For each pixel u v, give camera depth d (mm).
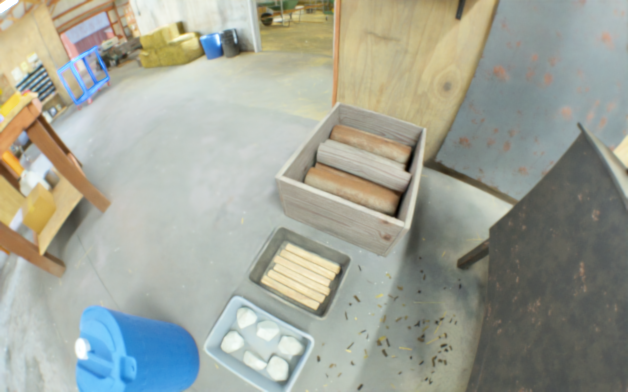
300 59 2173
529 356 211
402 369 555
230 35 2155
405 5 544
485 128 731
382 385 528
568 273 208
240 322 622
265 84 1747
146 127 1474
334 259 789
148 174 1117
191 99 1693
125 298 670
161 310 664
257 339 630
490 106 649
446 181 1042
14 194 682
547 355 170
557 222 280
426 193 994
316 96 1567
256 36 2303
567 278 206
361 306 702
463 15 464
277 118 1385
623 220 101
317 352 610
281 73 1901
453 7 461
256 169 1101
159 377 347
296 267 775
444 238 846
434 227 881
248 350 585
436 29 562
